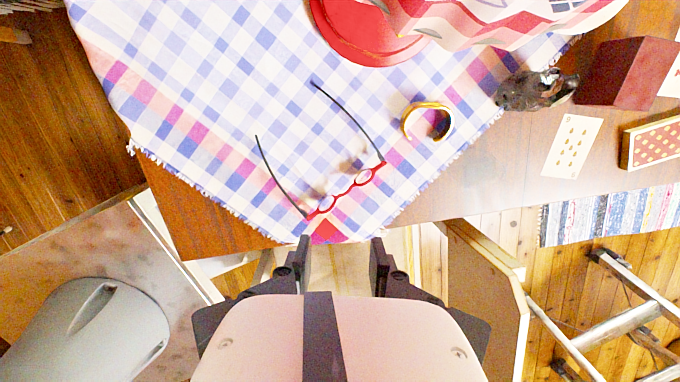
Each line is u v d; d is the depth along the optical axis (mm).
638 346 1645
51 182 1111
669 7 338
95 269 532
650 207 1299
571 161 403
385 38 310
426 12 106
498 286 417
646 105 328
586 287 1459
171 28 318
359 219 417
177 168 375
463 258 502
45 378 400
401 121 363
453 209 421
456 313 138
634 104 327
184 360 628
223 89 343
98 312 496
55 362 419
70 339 449
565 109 376
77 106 1017
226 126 359
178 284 555
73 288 517
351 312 114
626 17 340
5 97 993
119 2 306
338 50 325
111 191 1137
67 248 513
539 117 378
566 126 384
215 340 101
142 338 528
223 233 415
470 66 349
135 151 365
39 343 434
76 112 1024
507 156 396
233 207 400
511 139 387
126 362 496
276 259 788
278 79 343
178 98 344
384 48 316
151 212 532
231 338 101
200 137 362
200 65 333
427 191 408
